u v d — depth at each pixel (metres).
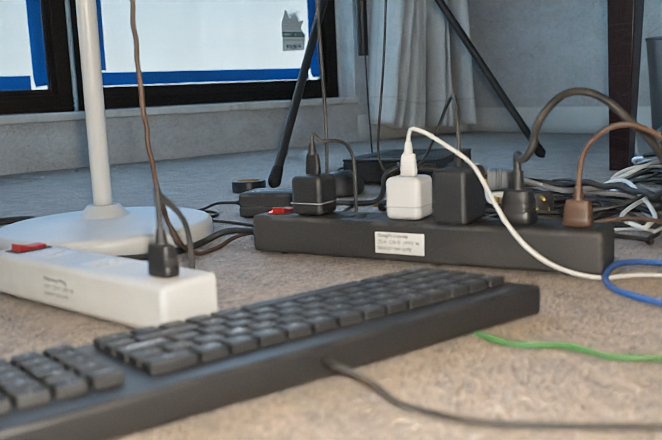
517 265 0.689
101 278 0.584
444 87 2.585
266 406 0.422
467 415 0.399
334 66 2.550
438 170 0.707
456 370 0.462
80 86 2.062
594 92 0.683
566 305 0.585
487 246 0.700
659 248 0.764
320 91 2.524
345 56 2.528
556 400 0.412
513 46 2.631
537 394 0.421
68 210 1.218
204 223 0.902
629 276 0.655
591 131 2.421
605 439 0.364
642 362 0.461
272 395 0.437
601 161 1.592
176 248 0.837
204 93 2.281
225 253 0.834
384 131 2.585
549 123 2.542
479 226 0.704
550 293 0.620
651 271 0.675
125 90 2.152
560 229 0.670
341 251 0.776
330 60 2.538
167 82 2.236
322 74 0.836
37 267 0.641
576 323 0.541
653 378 0.435
